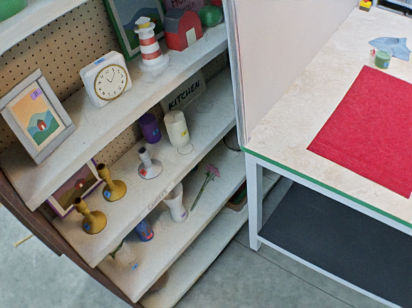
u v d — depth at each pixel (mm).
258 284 1530
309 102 1163
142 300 1421
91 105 812
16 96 609
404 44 1352
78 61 842
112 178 1073
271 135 1073
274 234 1478
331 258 1333
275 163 1003
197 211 1330
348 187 879
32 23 470
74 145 710
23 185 643
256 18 840
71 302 1554
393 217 789
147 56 859
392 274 1199
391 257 1260
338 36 1496
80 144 709
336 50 1401
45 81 654
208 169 1431
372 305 1310
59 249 690
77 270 1704
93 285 1627
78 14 773
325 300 1396
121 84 794
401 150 930
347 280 1239
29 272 1707
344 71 1276
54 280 1661
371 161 923
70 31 777
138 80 858
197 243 1617
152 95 802
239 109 946
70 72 836
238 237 1746
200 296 1528
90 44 850
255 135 1083
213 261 1663
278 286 1503
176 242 1239
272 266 1589
